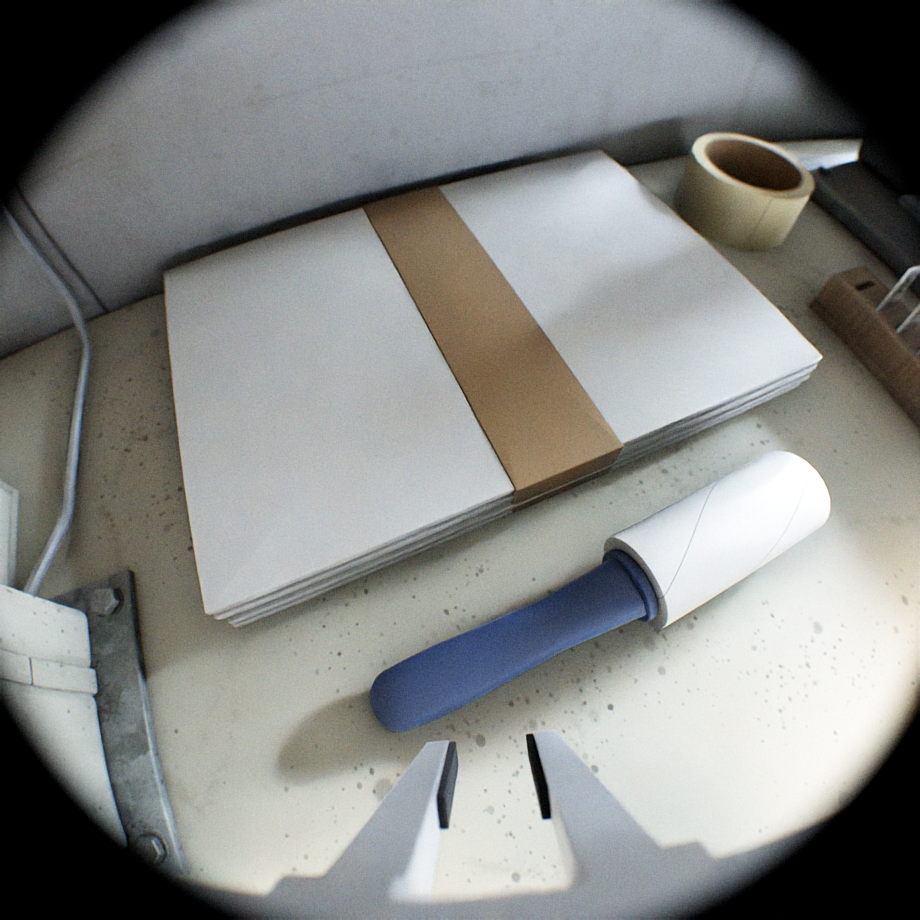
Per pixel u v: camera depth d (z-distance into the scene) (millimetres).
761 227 322
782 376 247
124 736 184
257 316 274
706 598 188
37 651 165
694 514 195
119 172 254
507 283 281
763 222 318
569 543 232
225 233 320
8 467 261
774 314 267
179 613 218
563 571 225
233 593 194
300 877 50
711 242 346
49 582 225
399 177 339
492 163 358
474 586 223
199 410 241
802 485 196
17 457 264
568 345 257
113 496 250
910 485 241
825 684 193
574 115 345
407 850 60
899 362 259
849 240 353
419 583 224
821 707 189
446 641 194
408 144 319
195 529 208
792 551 226
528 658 185
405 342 261
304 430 233
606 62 314
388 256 298
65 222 261
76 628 196
